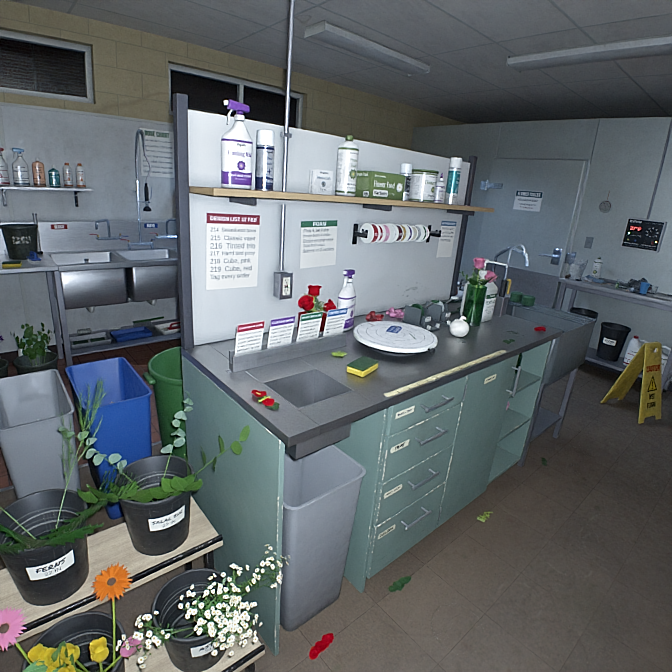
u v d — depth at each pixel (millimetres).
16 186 2901
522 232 4553
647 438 2925
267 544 1180
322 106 4535
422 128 5429
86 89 3167
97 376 2064
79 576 1124
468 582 1702
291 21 1406
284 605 1398
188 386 1546
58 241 3262
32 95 2940
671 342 3720
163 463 1395
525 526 2032
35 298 3291
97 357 3547
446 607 1584
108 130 3283
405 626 1499
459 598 1626
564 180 4128
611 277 4031
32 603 1065
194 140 1338
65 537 913
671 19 2217
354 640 1436
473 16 2555
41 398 1915
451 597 1629
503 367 1821
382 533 1543
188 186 1354
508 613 1570
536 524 2049
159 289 3337
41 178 2987
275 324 1415
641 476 2479
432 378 1443
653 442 2876
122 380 2145
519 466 2516
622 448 2778
